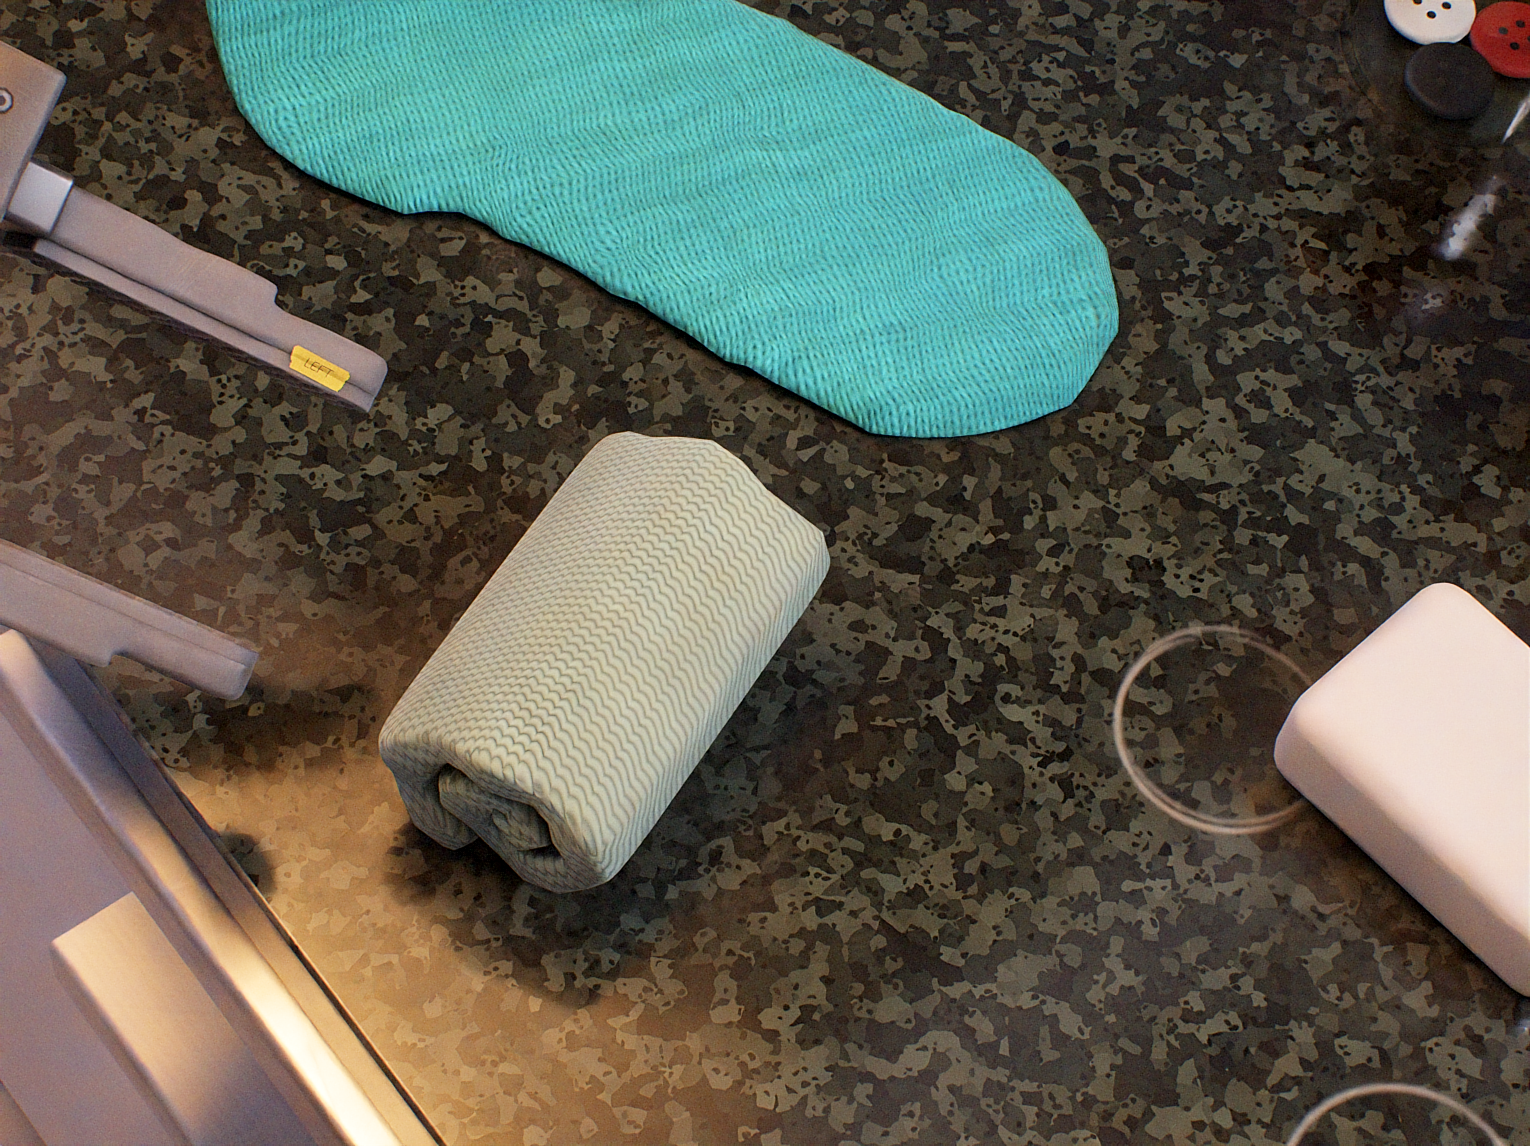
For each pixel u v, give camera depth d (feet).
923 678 2.379
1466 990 2.305
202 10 2.593
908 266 2.510
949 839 2.321
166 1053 2.895
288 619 2.353
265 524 2.387
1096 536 2.447
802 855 2.305
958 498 2.451
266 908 2.251
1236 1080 2.257
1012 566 2.428
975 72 2.636
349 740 2.314
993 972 2.278
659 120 2.551
